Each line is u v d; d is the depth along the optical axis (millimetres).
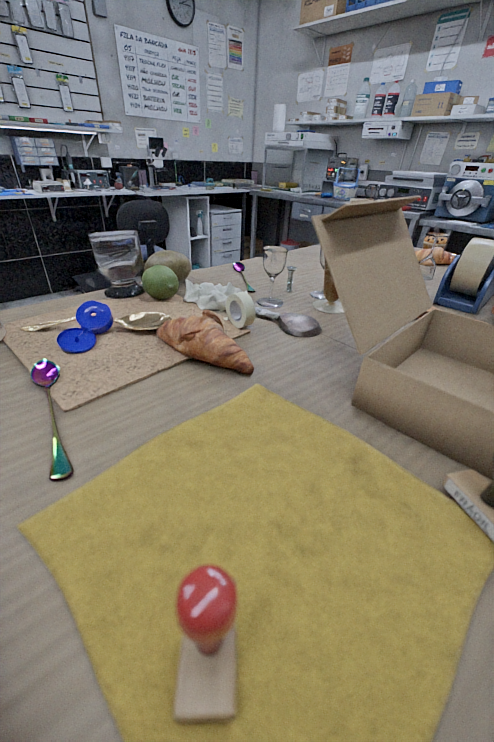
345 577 225
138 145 2989
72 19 2350
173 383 406
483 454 297
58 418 346
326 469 302
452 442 313
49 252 2872
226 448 319
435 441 325
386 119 2530
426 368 454
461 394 406
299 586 219
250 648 190
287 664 185
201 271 794
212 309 593
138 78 2766
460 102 2247
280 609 207
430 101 2316
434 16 2310
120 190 2761
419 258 948
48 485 277
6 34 2159
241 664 184
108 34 2519
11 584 214
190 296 618
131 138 2928
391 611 209
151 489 277
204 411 365
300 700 173
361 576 226
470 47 2235
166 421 349
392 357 418
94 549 233
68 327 512
